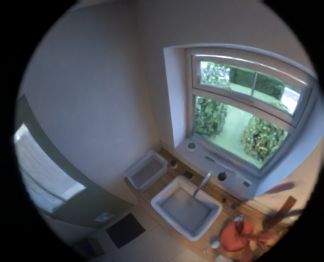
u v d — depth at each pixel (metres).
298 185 0.189
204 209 0.868
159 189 0.902
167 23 0.356
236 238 0.384
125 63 0.585
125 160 0.945
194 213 0.851
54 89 0.307
